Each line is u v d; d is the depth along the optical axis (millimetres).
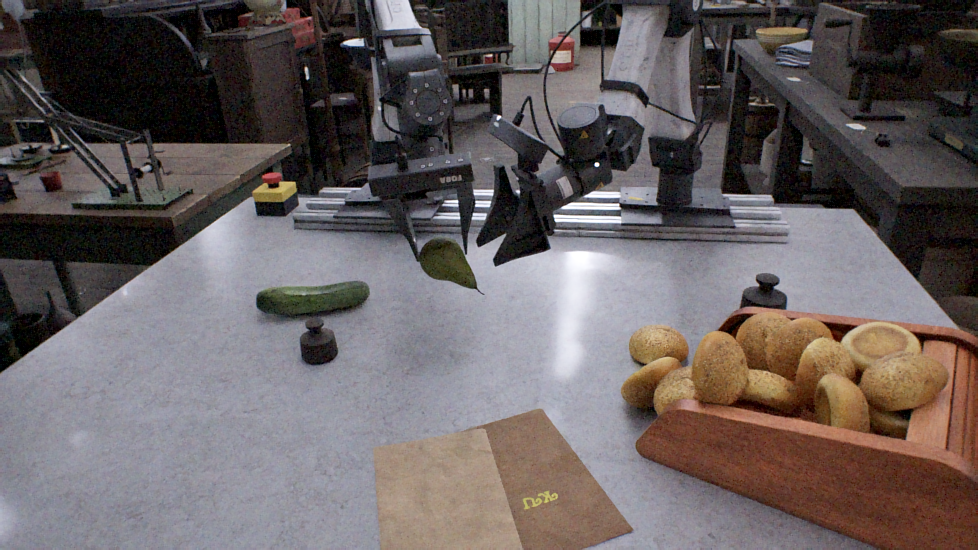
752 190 2876
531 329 931
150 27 2875
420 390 814
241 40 2820
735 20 4662
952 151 1360
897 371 596
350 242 1242
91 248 1455
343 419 769
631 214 1208
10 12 4613
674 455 664
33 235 1469
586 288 1034
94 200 1406
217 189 1482
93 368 890
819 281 1020
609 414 756
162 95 3021
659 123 1130
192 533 624
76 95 3103
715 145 4285
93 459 724
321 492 665
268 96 3027
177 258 1212
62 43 2987
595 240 1200
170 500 664
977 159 1258
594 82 6409
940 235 1260
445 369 852
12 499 673
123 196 1421
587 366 844
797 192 2507
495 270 1107
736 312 808
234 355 904
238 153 1745
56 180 1523
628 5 953
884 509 555
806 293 988
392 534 610
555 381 818
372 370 857
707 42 5755
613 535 599
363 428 753
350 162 4305
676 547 585
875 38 1567
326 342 869
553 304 993
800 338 695
